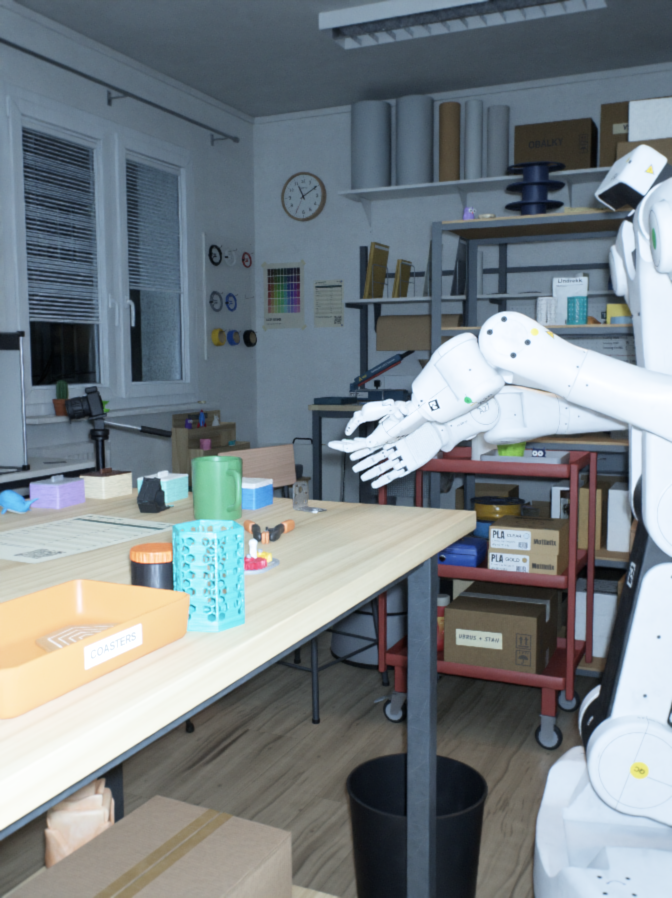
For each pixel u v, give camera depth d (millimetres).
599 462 4384
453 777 1867
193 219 5195
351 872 2022
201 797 2371
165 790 2411
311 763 2567
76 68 4258
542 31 4267
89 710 655
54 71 4126
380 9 3910
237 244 5618
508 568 2704
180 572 841
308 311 5730
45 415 4131
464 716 2897
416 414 1360
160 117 4872
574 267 4990
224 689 894
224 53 4551
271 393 5898
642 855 1400
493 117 4907
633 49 4524
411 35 4127
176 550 853
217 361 5487
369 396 5348
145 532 1324
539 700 3029
